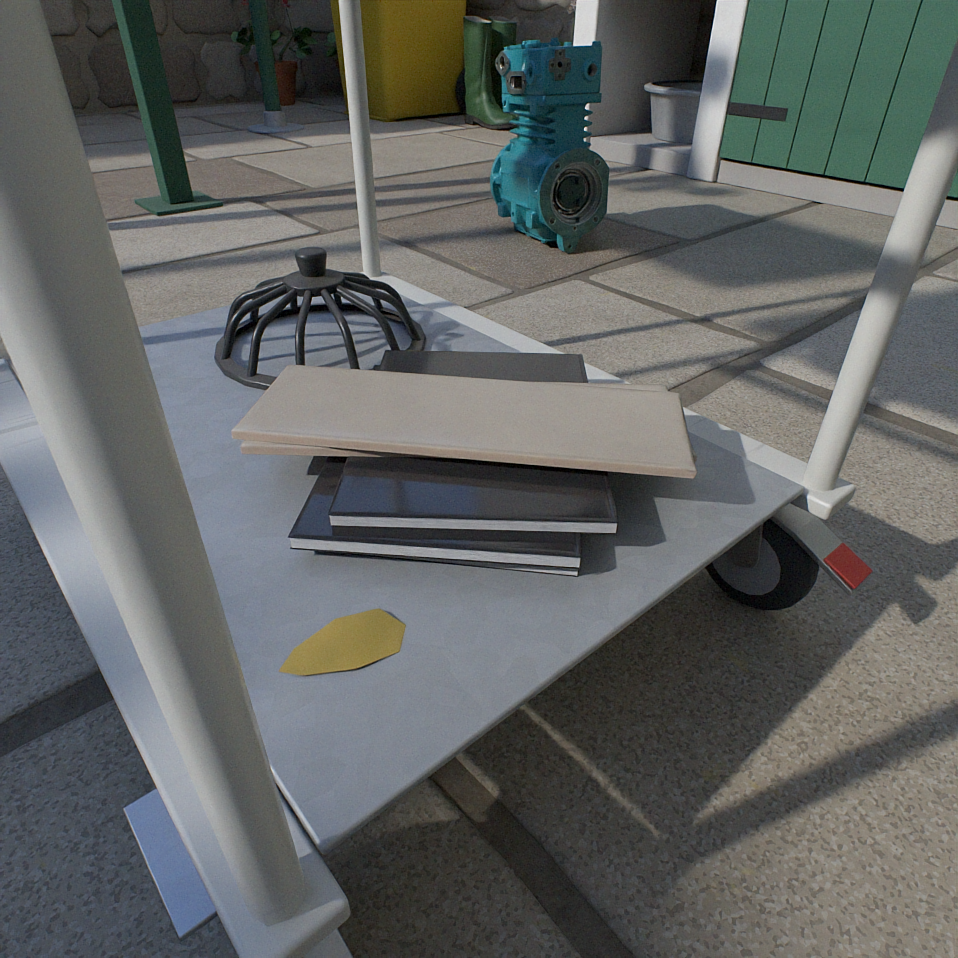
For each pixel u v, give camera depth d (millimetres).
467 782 440
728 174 1891
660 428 444
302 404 467
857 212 1658
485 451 422
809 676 507
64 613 552
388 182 1893
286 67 3166
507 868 393
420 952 357
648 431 441
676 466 409
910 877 390
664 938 363
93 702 487
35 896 378
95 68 2948
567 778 438
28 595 568
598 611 368
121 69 3006
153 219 1548
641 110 2297
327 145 2393
